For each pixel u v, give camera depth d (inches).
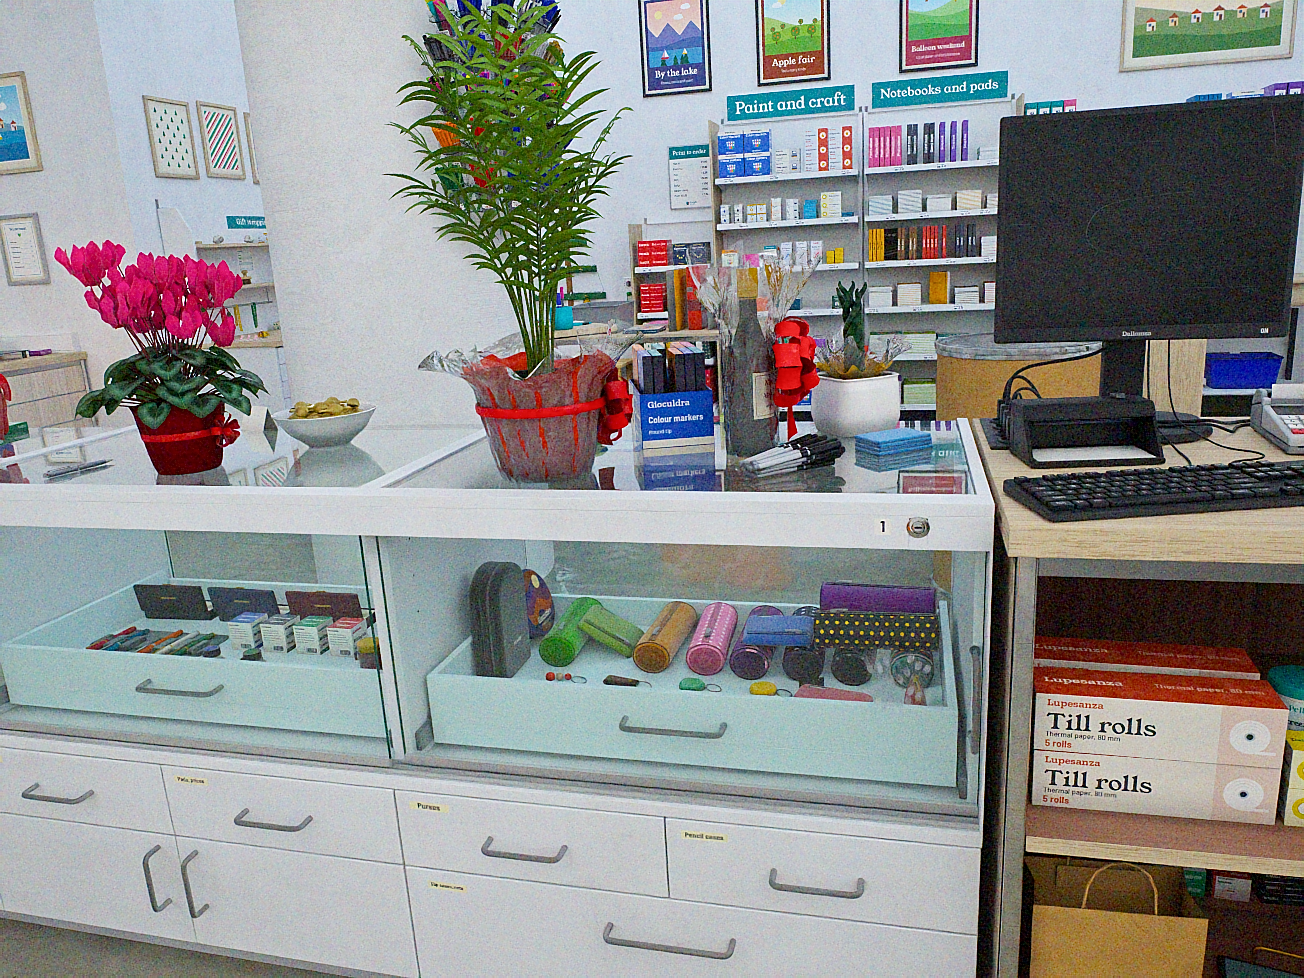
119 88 194.65
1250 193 56.18
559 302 141.68
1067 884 55.30
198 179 217.02
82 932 76.63
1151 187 57.49
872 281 264.07
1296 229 56.03
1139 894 54.77
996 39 243.29
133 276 63.08
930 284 253.61
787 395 63.69
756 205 255.82
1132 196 57.88
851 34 251.48
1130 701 49.19
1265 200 56.06
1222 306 58.05
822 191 261.47
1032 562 45.61
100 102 193.08
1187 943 50.28
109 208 198.74
